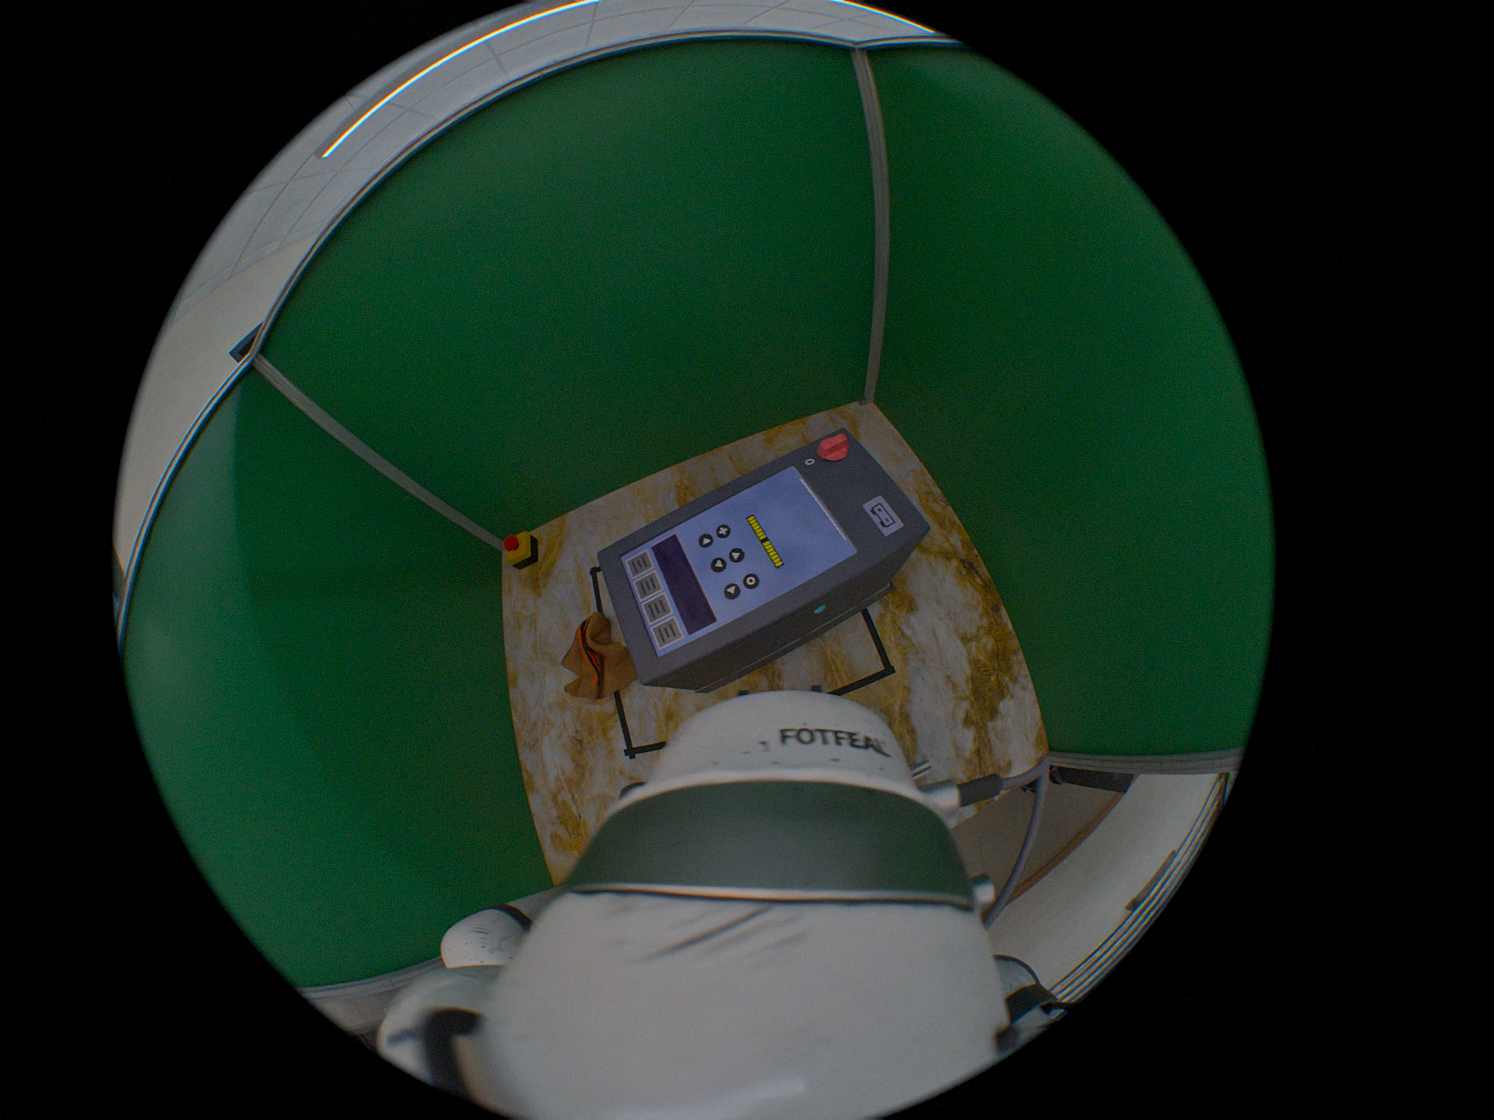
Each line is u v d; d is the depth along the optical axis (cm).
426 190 14.2
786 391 67.1
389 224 15.2
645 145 19.8
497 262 29.4
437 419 47.5
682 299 44.2
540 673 68.6
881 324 51.5
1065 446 23.7
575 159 19.5
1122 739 15.0
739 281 42.8
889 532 31.4
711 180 26.3
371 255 17.4
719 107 14.9
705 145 20.9
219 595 11.1
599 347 48.3
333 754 23.2
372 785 27.1
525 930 13.0
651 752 56.5
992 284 22.1
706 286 42.8
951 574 53.2
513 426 56.2
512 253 29.1
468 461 58.7
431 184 13.8
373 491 45.8
